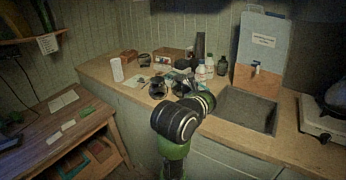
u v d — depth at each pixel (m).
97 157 1.092
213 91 0.820
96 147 1.264
